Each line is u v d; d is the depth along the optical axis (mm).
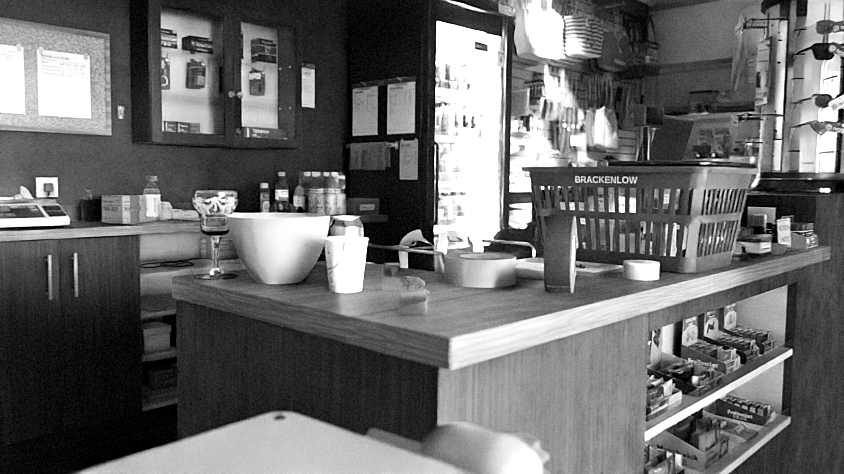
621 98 6317
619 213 1508
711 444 1635
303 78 3963
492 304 1062
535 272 1333
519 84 5520
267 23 3584
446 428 613
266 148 3783
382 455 593
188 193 3540
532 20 5065
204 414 1248
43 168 3039
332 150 4205
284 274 1220
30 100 2975
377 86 4042
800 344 2003
